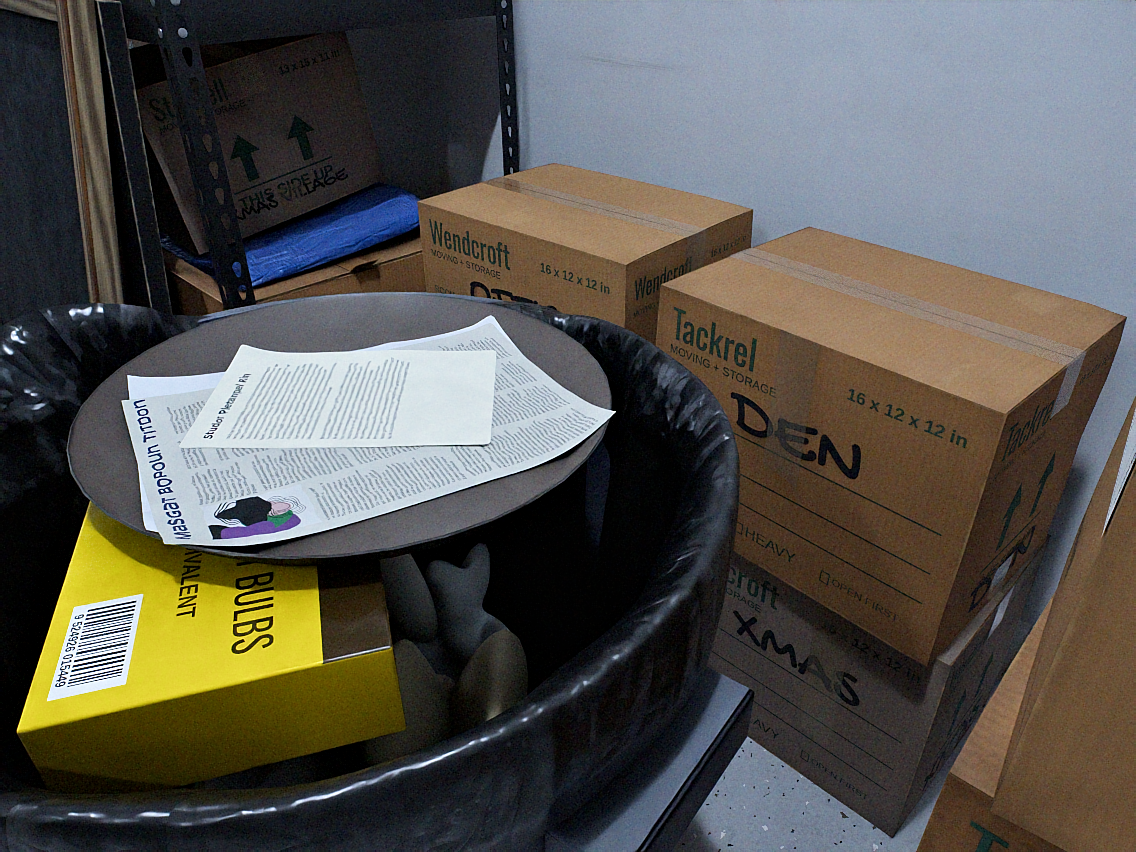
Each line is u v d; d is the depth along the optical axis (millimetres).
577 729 383
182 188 1404
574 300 1124
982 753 431
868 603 919
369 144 1603
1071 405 873
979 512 786
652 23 1314
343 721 431
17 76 1380
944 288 965
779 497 962
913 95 1075
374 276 1518
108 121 1233
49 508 646
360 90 1547
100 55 1181
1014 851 411
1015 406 736
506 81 1508
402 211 1600
